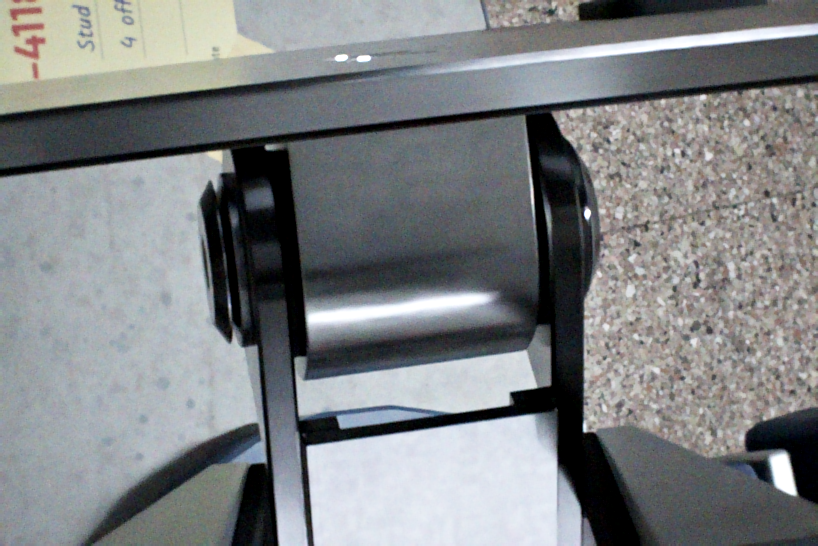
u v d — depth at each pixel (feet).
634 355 5.093
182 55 1.465
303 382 1.476
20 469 1.371
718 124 5.313
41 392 1.386
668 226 5.195
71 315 1.404
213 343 1.449
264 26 1.502
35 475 1.376
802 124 5.441
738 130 5.340
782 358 5.300
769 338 5.290
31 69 1.412
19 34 1.411
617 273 5.105
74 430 1.393
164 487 1.417
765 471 1.191
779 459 1.193
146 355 1.425
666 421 5.109
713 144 5.296
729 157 5.314
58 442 1.386
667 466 0.542
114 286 1.421
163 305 1.436
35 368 1.387
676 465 0.542
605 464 0.569
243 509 0.558
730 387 5.212
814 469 1.383
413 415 1.453
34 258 1.397
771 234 5.340
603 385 5.040
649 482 0.524
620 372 5.068
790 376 5.304
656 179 5.199
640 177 5.177
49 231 1.405
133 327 1.421
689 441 5.132
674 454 0.557
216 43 1.479
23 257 1.394
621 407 5.055
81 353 1.403
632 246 5.137
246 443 1.397
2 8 1.408
